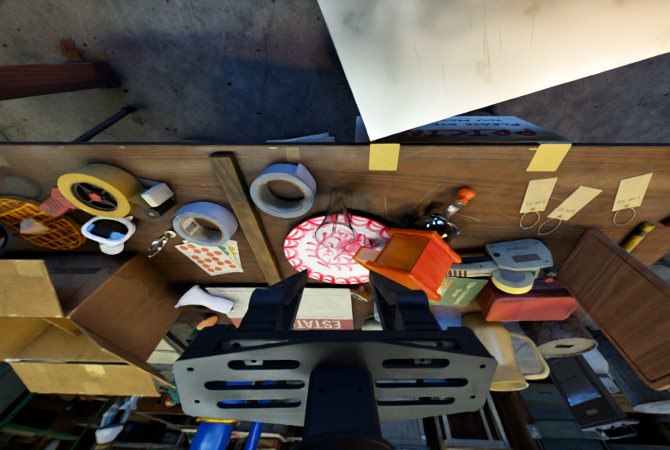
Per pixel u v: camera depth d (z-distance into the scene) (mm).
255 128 1119
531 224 524
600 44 313
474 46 319
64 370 673
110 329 561
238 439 2830
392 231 486
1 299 471
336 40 320
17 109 1102
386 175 456
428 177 456
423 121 386
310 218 536
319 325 837
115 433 1067
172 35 897
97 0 839
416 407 130
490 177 451
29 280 456
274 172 413
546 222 519
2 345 659
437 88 354
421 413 131
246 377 117
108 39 913
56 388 703
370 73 344
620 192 460
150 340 665
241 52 925
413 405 129
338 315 784
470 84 349
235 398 121
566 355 755
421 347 117
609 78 937
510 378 616
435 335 136
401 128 394
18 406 2097
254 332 132
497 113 951
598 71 332
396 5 295
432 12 298
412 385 126
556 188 462
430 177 456
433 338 133
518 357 2802
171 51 931
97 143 442
